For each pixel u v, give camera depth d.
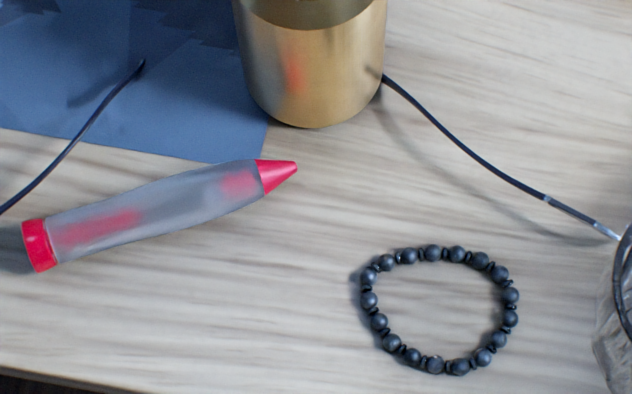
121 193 0.562
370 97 0.565
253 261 0.550
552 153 0.566
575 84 0.578
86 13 0.594
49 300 0.545
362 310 0.541
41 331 0.540
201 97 0.578
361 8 0.478
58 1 0.597
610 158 0.565
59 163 0.568
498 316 0.539
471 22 0.591
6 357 0.536
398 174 0.564
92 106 0.577
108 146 0.570
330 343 0.536
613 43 0.586
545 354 0.533
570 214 0.533
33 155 0.569
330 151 0.568
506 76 0.580
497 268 0.540
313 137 0.571
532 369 0.531
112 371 0.533
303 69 0.508
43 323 0.541
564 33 0.588
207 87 0.579
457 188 0.561
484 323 0.538
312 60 0.500
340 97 0.539
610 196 0.558
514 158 0.566
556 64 0.582
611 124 0.571
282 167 0.547
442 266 0.548
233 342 0.537
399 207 0.558
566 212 0.533
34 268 0.533
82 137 0.571
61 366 0.534
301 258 0.550
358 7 0.476
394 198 0.559
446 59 0.584
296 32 0.478
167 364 0.534
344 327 0.538
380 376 0.531
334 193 0.561
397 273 0.547
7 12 0.595
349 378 0.530
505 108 0.575
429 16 0.592
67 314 0.542
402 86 0.579
